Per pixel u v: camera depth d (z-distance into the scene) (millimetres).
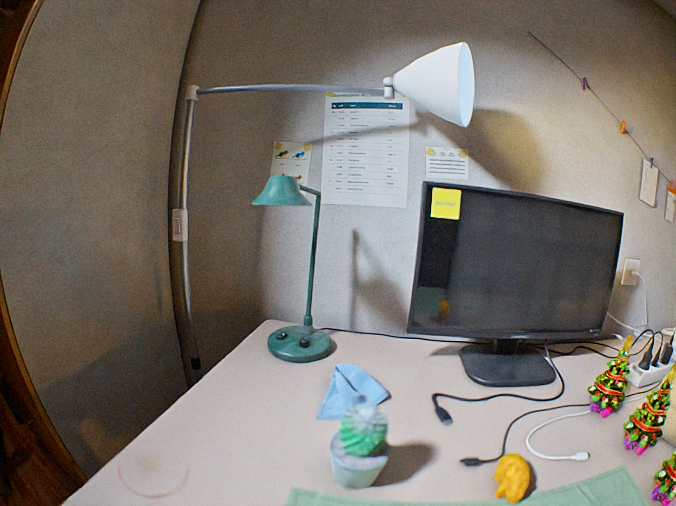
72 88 345
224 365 490
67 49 286
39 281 341
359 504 227
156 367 716
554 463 234
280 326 692
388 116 629
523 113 561
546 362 484
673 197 452
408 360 562
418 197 648
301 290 738
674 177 445
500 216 457
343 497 237
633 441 184
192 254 789
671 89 373
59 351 377
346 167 667
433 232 487
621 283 553
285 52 646
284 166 694
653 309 529
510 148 584
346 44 615
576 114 524
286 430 346
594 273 429
